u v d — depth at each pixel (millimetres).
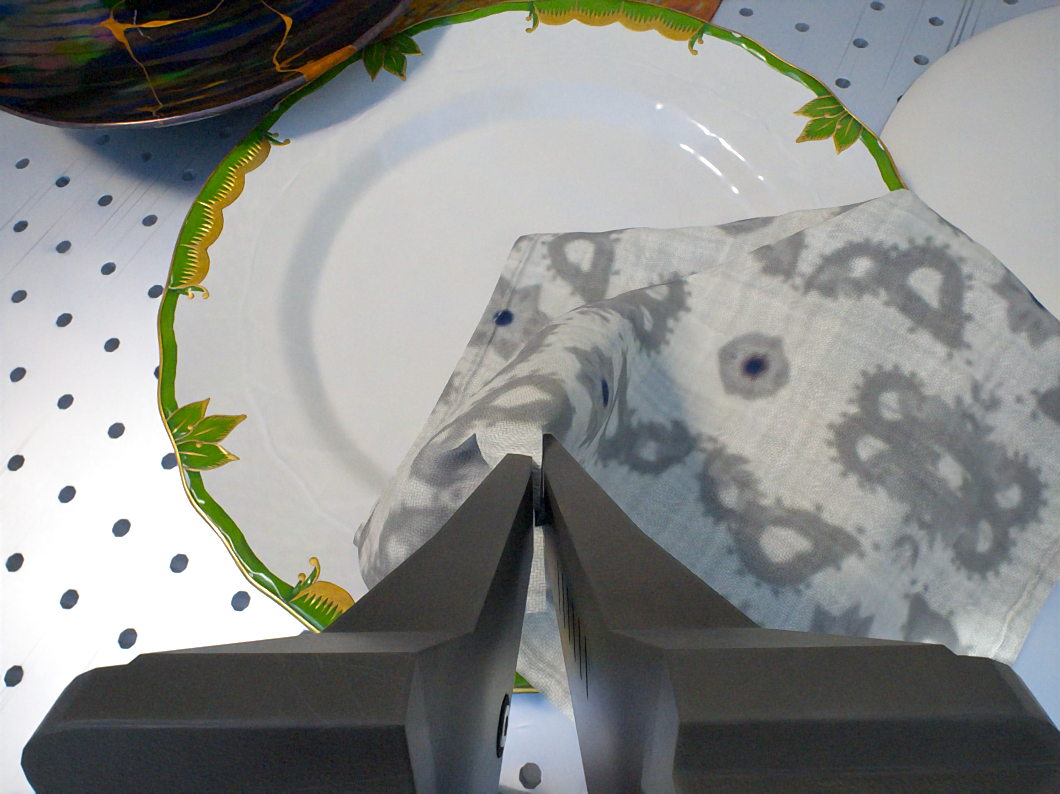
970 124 236
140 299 252
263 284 228
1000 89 241
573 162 250
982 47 258
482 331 223
